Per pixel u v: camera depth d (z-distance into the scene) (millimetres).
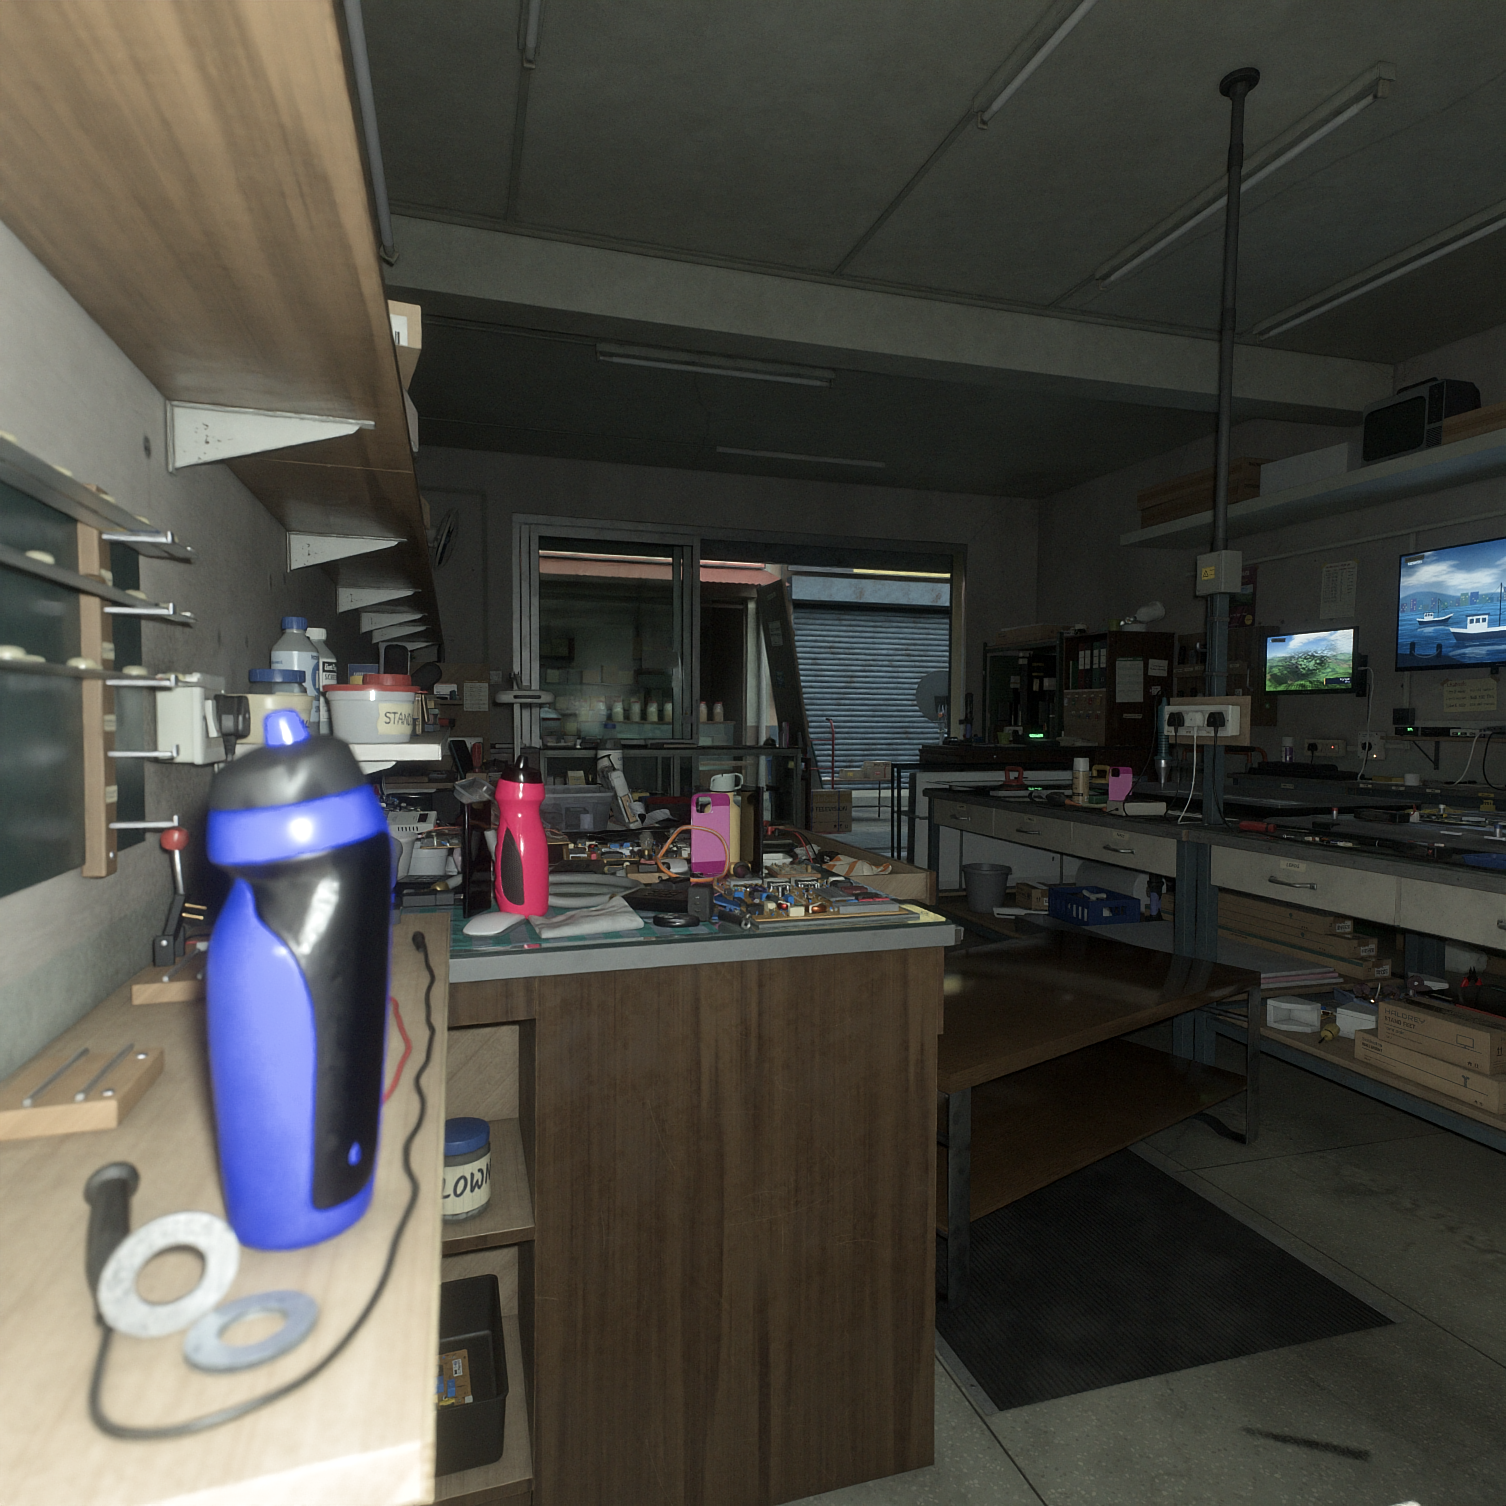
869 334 4064
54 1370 342
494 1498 1226
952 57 2660
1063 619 7543
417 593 2427
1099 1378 1603
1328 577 5284
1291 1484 1400
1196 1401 1558
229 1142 406
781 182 3260
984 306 4216
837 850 2541
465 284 3571
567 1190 1238
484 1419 1250
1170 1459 1438
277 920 399
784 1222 1331
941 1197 1857
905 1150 1384
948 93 2808
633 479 6840
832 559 7616
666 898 1408
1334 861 2317
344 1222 422
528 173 3224
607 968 1219
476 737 4935
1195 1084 2448
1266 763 5158
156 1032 696
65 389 720
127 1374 339
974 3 2468
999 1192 1880
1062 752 6565
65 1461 302
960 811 4033
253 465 1203
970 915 4042
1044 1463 1425
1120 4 2476
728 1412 1317
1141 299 4154
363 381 897
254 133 523
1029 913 3868
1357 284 3943
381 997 431
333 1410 321
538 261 3646
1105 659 6276
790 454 6515
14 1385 335
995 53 2646
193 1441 308
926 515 7549
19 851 621
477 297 3589
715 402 5490
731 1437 1320
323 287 704
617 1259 1261
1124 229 3571
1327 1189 2258
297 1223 409
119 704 802
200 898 1072
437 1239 421
